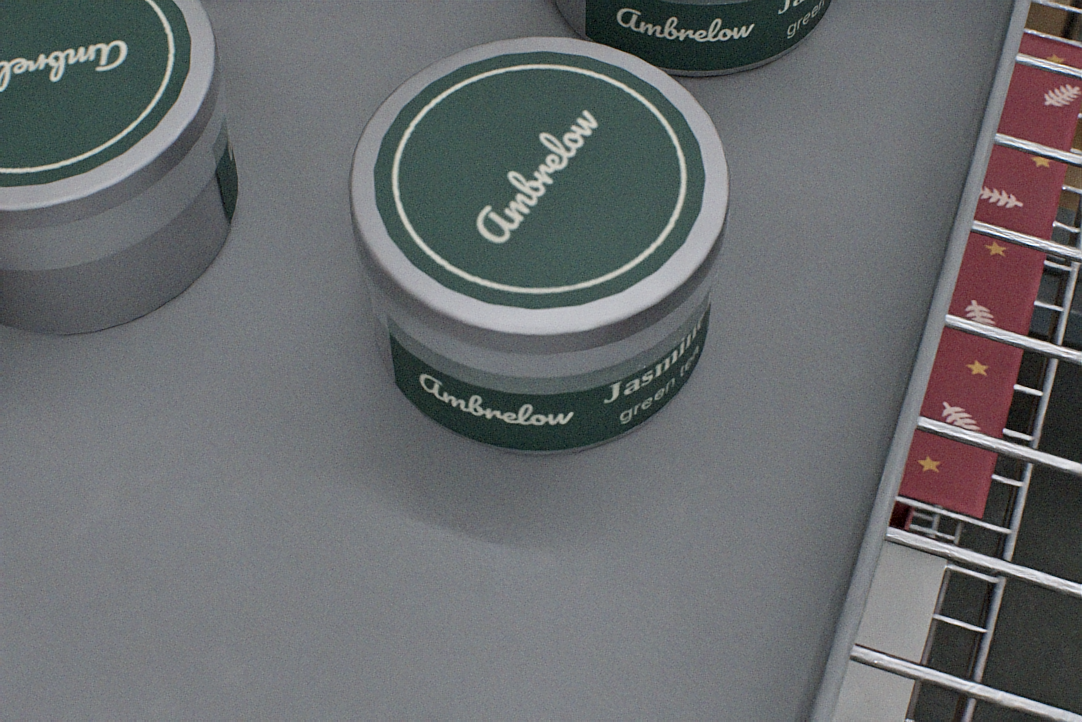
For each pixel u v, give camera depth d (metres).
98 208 0.321
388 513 0.328
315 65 0.391
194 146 0.332
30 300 0.341
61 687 0.309
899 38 0.394
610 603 0.318
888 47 0.392
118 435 0.338
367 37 0.395
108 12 0.342
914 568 0.770
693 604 0.317
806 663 0.311
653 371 0.322
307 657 0.312
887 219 0.365
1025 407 1.942
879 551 0.282
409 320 0.310
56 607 0.318
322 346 0.349
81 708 0.307
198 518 0.328
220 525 0.327
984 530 1.857
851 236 0.363
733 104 0.383
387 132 0.322
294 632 0.315
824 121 0.380
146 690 0.309
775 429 0.337
